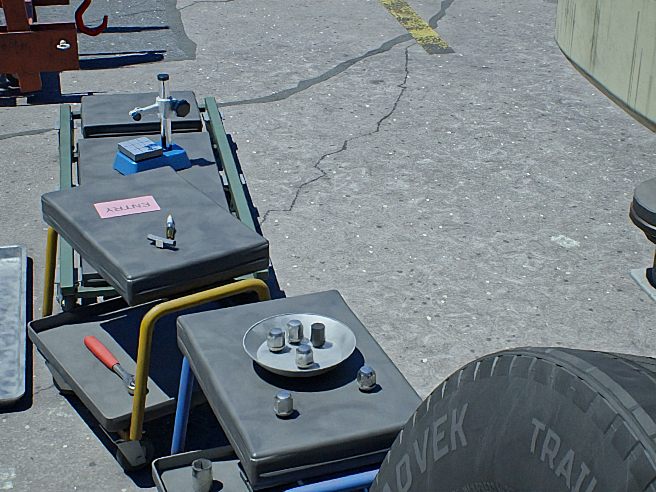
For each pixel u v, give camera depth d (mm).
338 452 1559
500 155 3356
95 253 2018
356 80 3873
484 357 1137
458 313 2602
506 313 2605
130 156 2876
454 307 2624
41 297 2641
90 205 2145
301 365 1660
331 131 3495
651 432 889
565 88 3832
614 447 906
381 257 2822
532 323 2569
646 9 822
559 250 2863
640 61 837
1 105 3644
